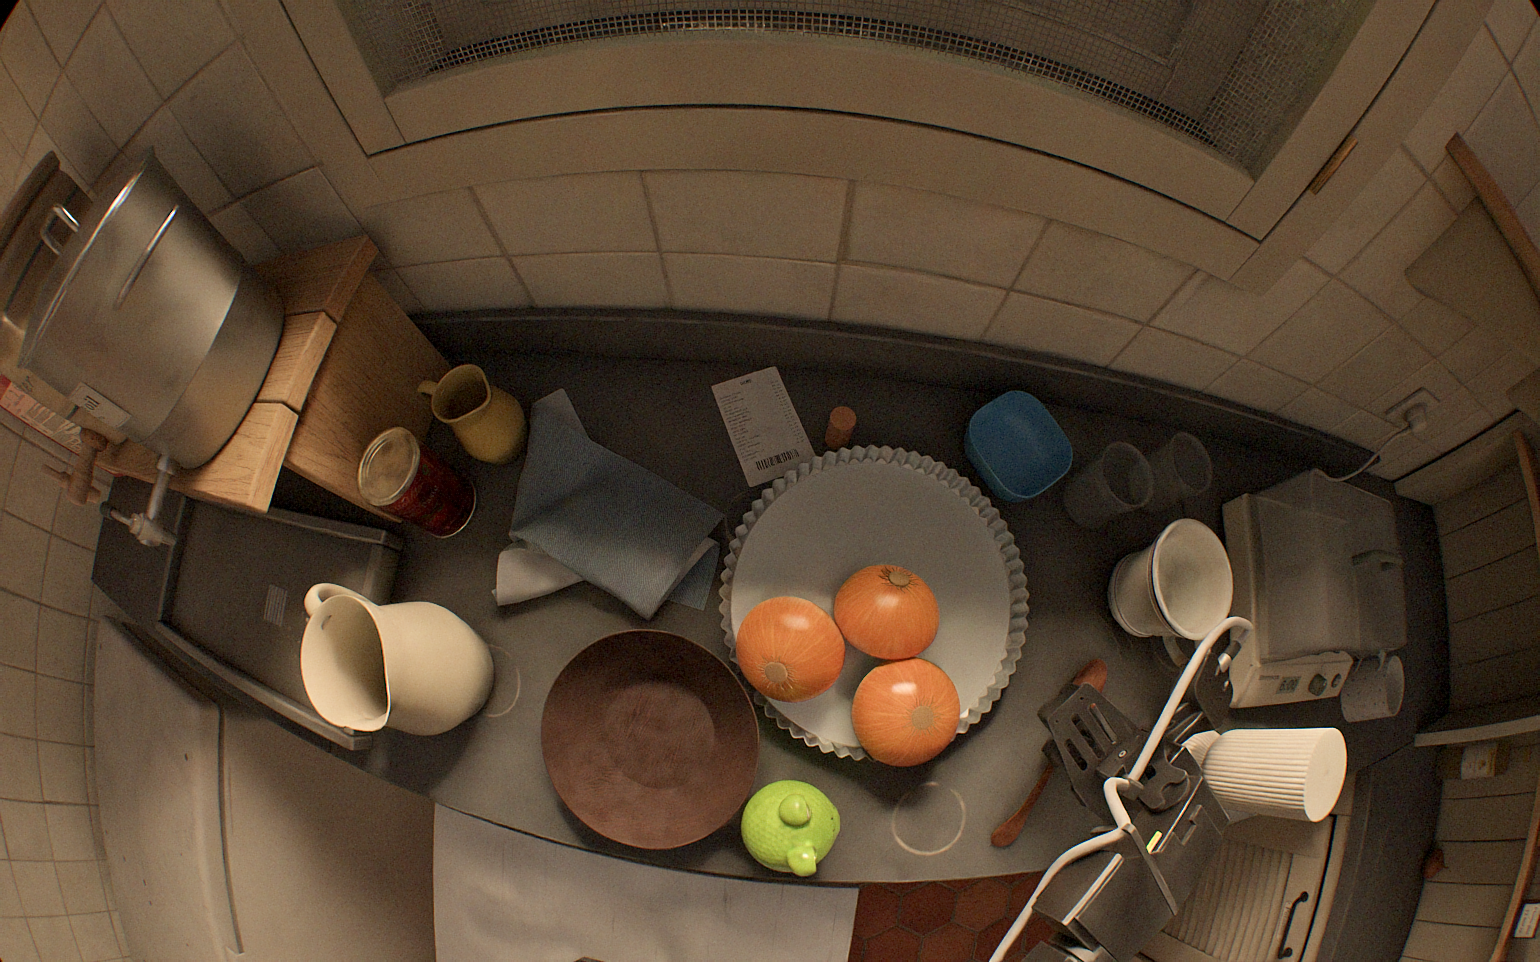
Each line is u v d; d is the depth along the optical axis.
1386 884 0.257
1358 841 0.317
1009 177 0.276
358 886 0.648
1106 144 0.230
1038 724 0.415
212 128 0.183
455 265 0.418
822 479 0.489
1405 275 0.196
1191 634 0.338
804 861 0.307
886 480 0.490
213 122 0.179
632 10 0.290
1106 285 0.366
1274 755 0.228
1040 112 0.224
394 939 0.700
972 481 0.493
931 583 0.458
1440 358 0.239
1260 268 0.269
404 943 0.729
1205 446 0.514
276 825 0.486
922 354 0.476
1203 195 0.235
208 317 0.205
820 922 0.416
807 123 0.264
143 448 0.261
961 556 0.466
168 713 0.366
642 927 0.409
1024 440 0.501
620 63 0.225
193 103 0.149
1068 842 0.374
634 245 0.399
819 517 0.477
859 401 0.519
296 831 0.530
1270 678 0.376
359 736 0.373
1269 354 0.374
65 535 0.333
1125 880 0.167
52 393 0.136
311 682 0.265
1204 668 0.274
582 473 0.485
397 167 0.278
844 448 0.475
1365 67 0.081
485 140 0.270
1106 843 0.185
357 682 0.325
